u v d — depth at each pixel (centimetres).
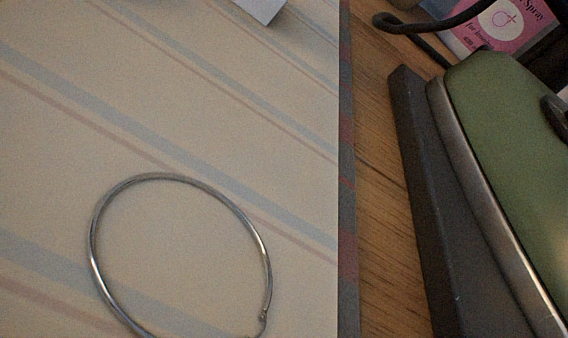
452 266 23.5
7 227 12.3
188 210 16.4
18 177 13.3
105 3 20.4
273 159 21.1
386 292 22.1
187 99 19.9
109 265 13.4
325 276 18.7
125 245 14.1
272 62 26.4
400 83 36.3
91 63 17.7
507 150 28.6
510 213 27.0
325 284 18.4
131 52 19.5
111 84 17.7
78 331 11.9
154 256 14.5
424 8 64.1
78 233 13.4
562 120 28.4
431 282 23.9
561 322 23.6
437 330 22.2
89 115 16.2
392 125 33.9
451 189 28.9
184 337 13.5
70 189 14.1
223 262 16.0
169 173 16.6
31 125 14.6
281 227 18.8
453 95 33.8
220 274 15.6
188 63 21.5
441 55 50.6
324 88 28.4
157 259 14.5
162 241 15.0
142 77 19.0
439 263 24.1
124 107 17.4
